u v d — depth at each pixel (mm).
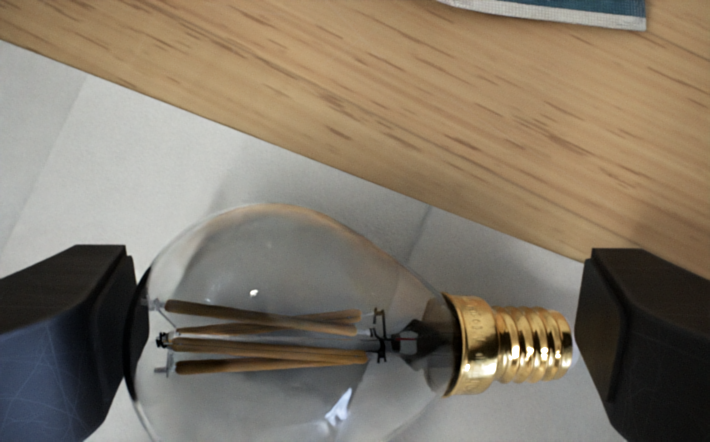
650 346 101
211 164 147
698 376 97
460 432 138
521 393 139
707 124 150
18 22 153
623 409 108
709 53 153
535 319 129
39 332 97
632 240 146
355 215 145
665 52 153
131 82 151
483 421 138
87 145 148
